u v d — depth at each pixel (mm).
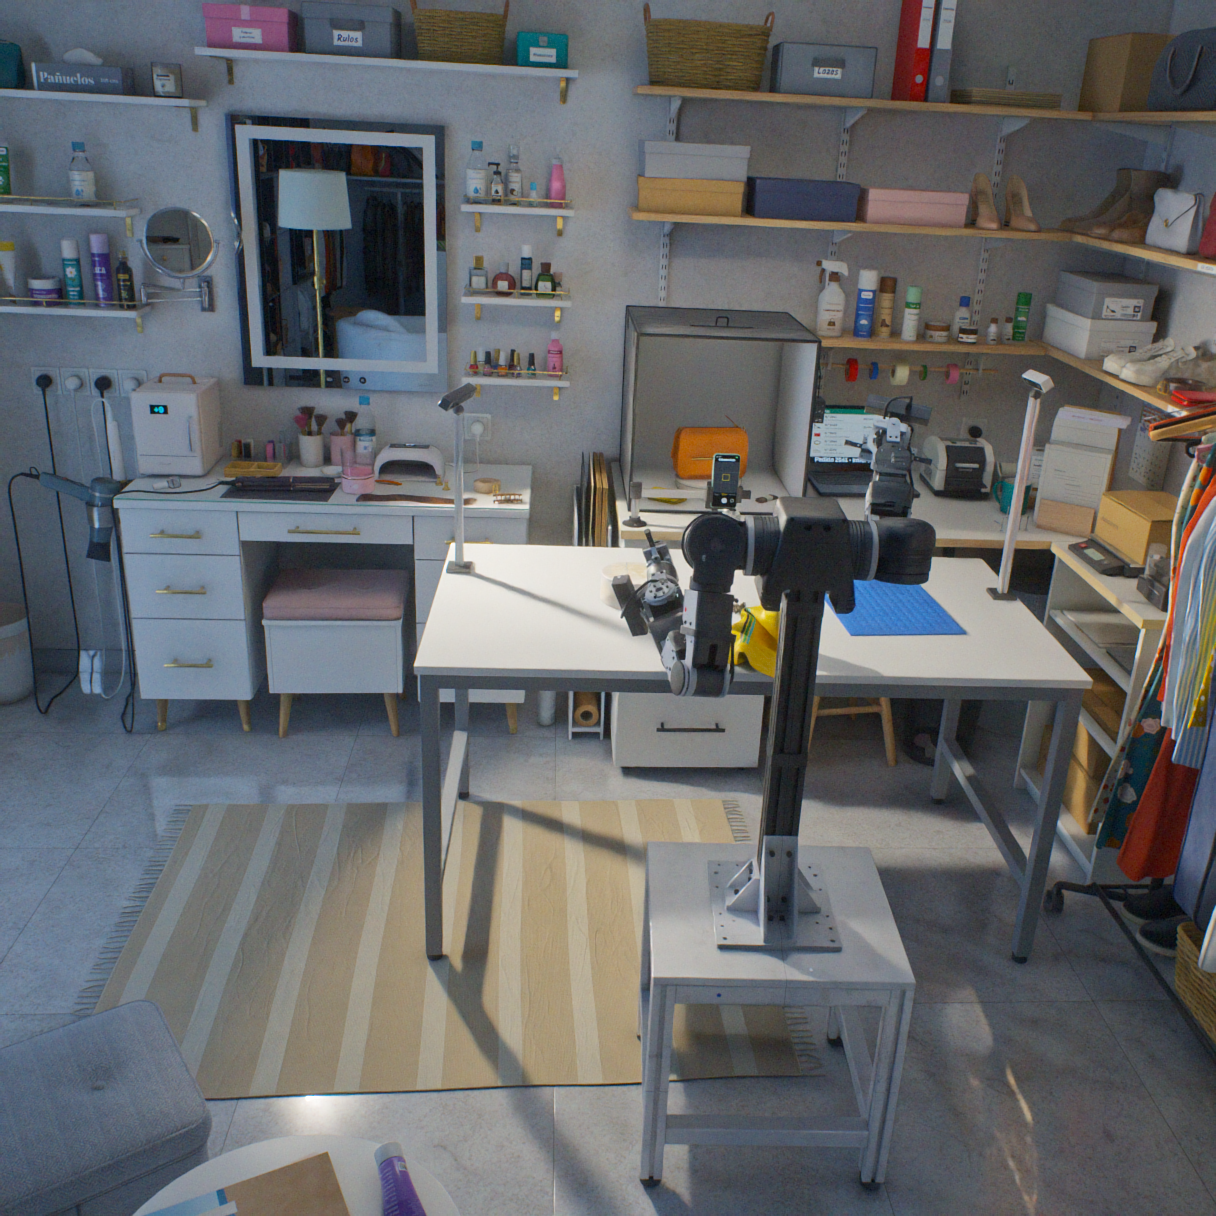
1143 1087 2457
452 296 3621
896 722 3933
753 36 3215
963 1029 2590
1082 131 3590
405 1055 2425
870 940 2103
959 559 3216
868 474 3800
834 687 2509
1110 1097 2426
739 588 2926
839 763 3656
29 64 3303
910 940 2867
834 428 3786
